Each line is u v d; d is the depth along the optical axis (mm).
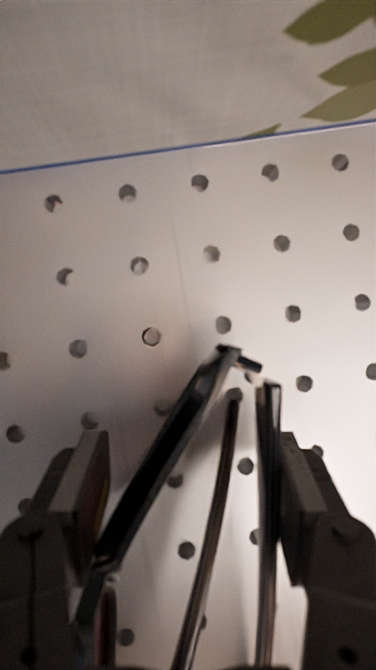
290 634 156
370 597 76
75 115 119
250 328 155
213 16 89
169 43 95
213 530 125
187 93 117
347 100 137
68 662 61
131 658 153
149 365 153
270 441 112
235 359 109
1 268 149
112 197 152
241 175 154
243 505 155
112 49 94
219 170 154
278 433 112
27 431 150
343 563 83
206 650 154
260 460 120
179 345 153
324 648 63
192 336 154
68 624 66
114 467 152
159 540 153
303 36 101
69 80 103
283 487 113
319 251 156
